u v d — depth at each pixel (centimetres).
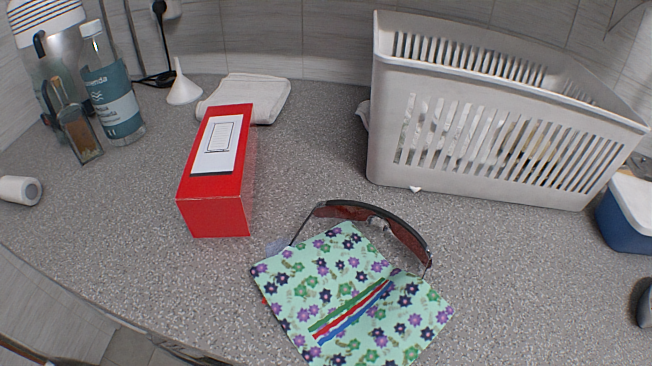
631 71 42.0
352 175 44.4
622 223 29.8
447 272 32.3
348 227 35.9
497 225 37.3
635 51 38.4
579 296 27.9
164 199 40.2
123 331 103.3
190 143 50.1
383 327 26.2
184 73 74.0
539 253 33.4
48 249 32.1
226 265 32.9
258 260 33.6
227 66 70.4
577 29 42.3
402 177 40.7
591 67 46.5
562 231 36.0
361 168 45.6
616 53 41.3
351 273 31.8
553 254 33.1
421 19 48.1
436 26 48.4
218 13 60.2
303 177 43.9
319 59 64.7
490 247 34.7
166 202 39.8
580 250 33.1
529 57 47.1
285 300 28.2
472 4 47.5
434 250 34.7
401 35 51.2
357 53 61.8
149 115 58.0
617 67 43.3
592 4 37.0
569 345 23.5
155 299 29.1
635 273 28.6
